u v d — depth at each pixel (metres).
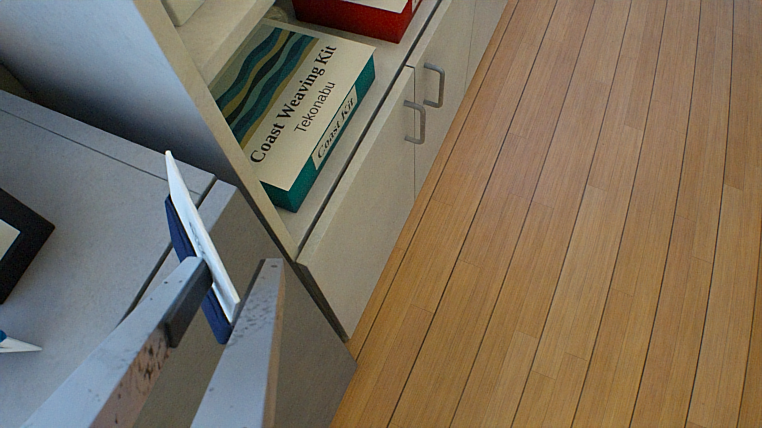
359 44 0.708
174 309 0.123
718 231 1.196
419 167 1.101
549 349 1.091
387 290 1.177
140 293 0.295
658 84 1.426
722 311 1.101
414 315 1.146
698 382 1.031
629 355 1.072
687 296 1.124
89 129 0.355
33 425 0.084
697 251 1.175
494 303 1.148
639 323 1.103
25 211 0.289
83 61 0.357
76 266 0.303
